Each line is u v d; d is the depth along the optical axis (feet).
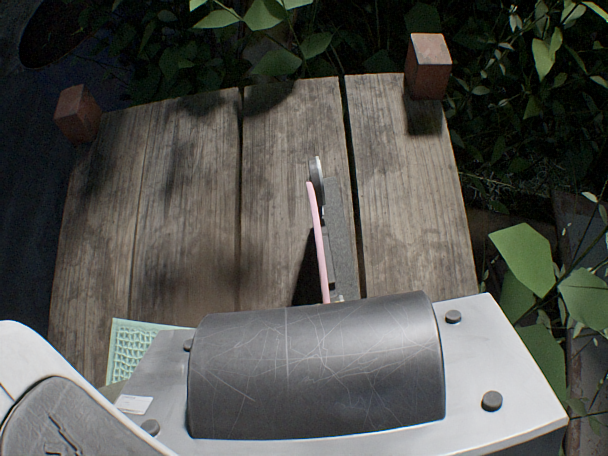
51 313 1.153
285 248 1.153
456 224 1.119
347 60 3.696
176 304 1.126
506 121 2.740
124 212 1.260
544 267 0.867
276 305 1.095
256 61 2.513
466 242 1.095
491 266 2.516
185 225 1.216
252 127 1.320
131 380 0.393
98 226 1.253
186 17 1.838
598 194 2.898
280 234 1.171
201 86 1.804
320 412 0.291
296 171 1.241
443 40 1.178
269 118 1.326
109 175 1.324
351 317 0.330
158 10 1.653
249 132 1.314
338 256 0.876
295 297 1.098
